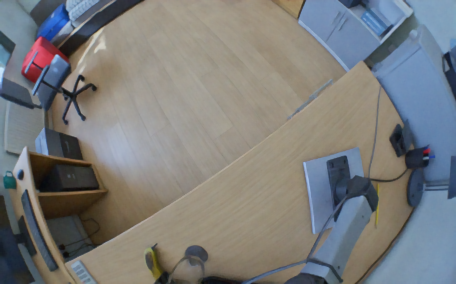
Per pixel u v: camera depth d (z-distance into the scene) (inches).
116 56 55.56
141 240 14.97
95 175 41.95
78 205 34.85
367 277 12.68
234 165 17.07
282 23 58.28
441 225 6.50
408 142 15.07
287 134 17.78
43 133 30.66
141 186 44.09
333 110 18.44
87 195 34.48
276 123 48.27
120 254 14.31
